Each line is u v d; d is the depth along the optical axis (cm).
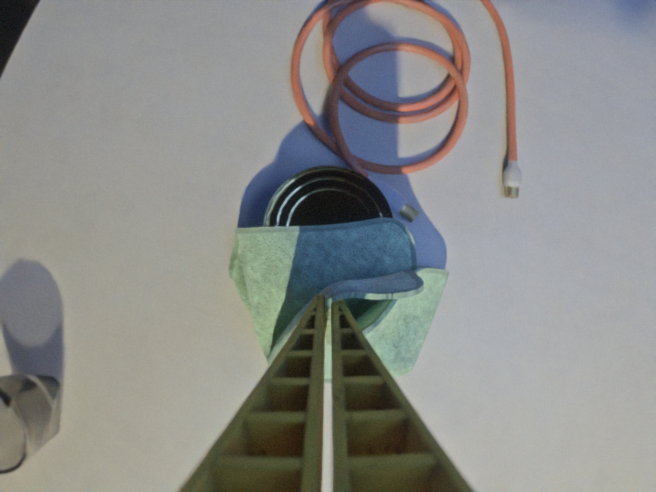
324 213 27.8
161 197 31.4
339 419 8.9
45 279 30.9
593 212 31.5
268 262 27.1
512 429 30.5
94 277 31.0
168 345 30.7
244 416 9.0
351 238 27.3
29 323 30.7
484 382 30.7
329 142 31.0
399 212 30.5
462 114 30.8
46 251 31.1
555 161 31.7
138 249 31.1
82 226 31.2
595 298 31.1
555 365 30.8
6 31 70.8
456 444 30.4
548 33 32.4
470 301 31.1
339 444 8.0
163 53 32.1
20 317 30.7
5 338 30.6
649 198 31.6
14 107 31.8
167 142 31.6
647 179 31.7
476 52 32.2
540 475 30.2
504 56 31.8
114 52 32.1
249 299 28.4
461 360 30.8
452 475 6.9
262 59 32.1
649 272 31.2
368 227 27.4
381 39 32.2
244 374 30.7
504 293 31.1
